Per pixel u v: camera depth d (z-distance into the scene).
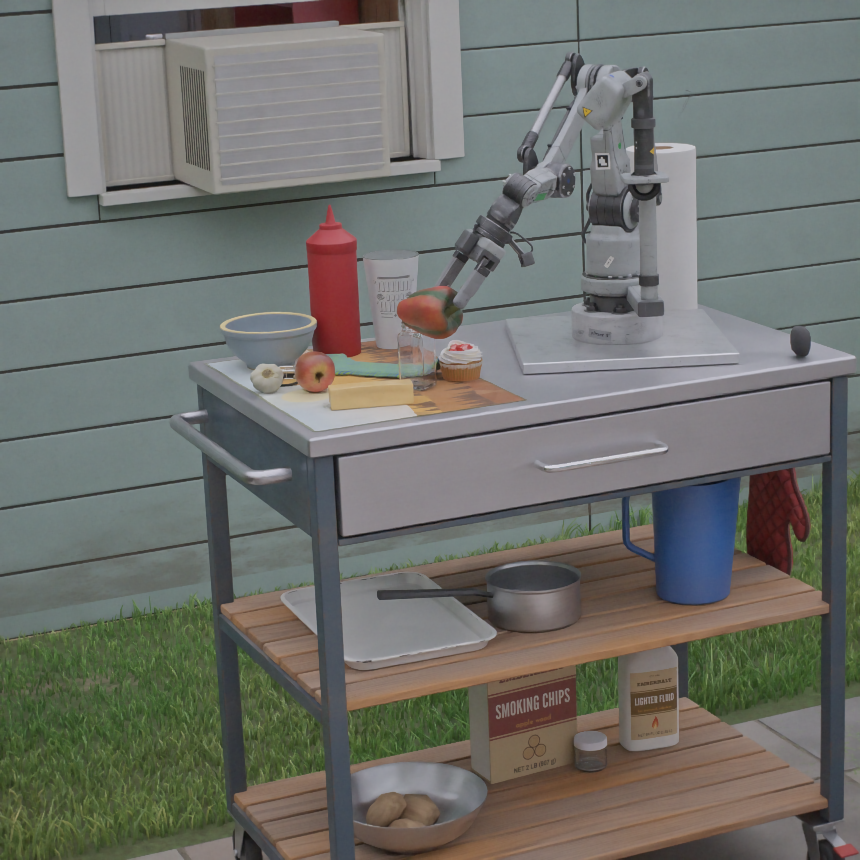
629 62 5.208
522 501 3.167
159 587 4.998
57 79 4.662
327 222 3.439
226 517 3.532
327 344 3.458
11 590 4.870
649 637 3.334
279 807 3.587
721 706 4.311
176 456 4.960
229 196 4.875
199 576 5.048
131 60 4.792
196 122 4.680
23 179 4.679
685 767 3.679
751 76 5.352
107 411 4.870
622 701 3.737
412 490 3.090
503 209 3.137
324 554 3.060
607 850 3.385
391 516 3.086
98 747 4.227
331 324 3.448
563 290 5.272
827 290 5.581
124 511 4.938
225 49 4.579
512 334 3.505
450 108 5.028
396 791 3.547
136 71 4.803
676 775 3.645
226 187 4.646
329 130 4.712
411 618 3.451
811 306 5.572
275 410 3.163
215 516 3.524
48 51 4.641
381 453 3.058
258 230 4.921
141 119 4.829
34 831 3.813
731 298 5.469
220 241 4.890
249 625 3.459
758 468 3.328
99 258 4.785
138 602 5.000
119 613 4.987
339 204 4.987
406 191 5.048
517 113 5.118
